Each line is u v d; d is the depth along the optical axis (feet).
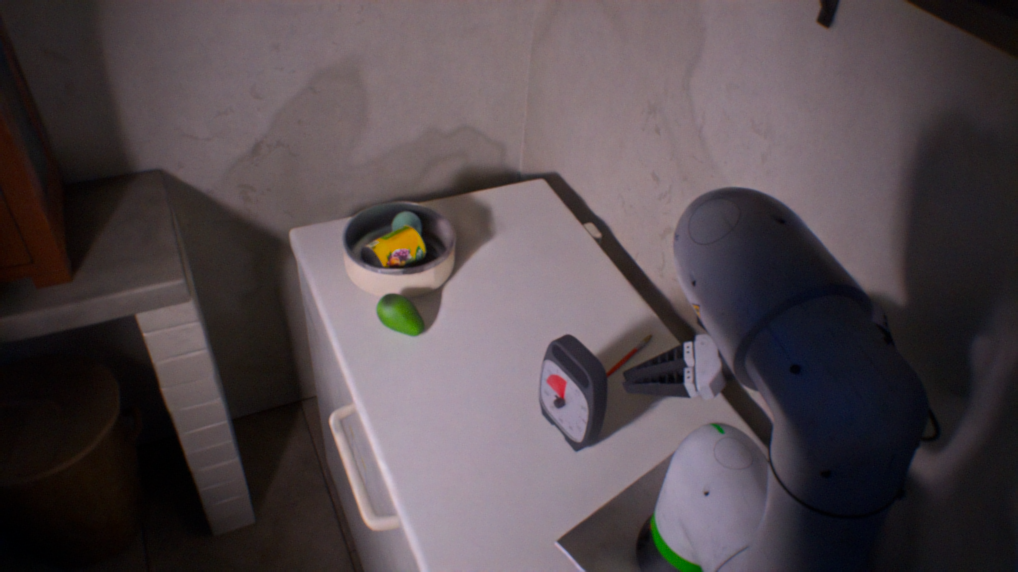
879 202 3.514
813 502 2.001
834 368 1.828
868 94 3.431
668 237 5.157
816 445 1.844
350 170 6.369
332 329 4.711
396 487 3.917
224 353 7.049
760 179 4.203
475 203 5.781
